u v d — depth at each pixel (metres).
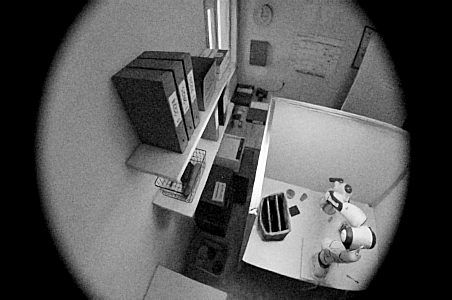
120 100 0.733
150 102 0.674
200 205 1.833
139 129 0.831
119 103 0.731
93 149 0.639
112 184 0.769
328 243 1.135
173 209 1.096
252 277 2.001
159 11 0.846
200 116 1.033
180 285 1.246
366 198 1.642
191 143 0.897
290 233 1.576
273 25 2.467
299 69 2.780
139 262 1.082
